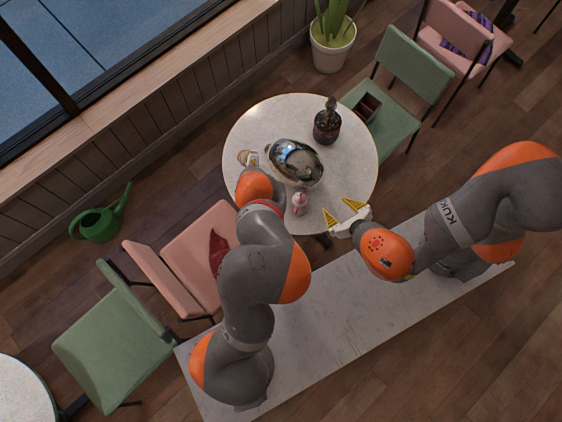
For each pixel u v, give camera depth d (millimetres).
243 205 1243
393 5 3057
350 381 2211
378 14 3029
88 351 1833
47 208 2262
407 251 1042
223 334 1060
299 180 1572
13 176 1984
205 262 1963
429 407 2168
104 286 2384
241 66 2610
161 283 1573
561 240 2461
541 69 2863
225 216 2038
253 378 1149
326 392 2194
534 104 2771
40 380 1531
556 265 2412
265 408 1506
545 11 3031
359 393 2192
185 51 2221
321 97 1925
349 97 2260
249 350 1044
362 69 2870
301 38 2858
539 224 932
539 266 2410
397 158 2644
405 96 2797
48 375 2228
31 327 2312
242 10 2311
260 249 946
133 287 2382
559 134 2696
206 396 1520
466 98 2789
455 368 2230
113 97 2127
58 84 1881
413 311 1617
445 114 2749
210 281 1933
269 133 1864
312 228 1716
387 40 2025
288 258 951
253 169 1339
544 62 2882
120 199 2374
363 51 2921
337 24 2445
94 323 1873
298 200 1584
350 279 1659
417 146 2672
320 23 2531
